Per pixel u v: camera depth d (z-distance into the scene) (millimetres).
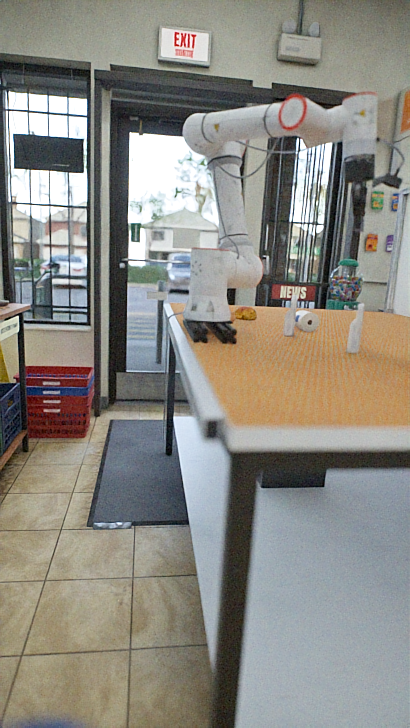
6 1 2647
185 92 2800
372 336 1511
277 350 1145
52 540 1734
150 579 1550
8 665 1185
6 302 2217
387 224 3249
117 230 3197
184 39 2777
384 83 3042
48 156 2943
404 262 2417
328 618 1117
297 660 989
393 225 3257
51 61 2801
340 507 1658
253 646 1021
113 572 1575
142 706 1096
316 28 2850
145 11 2756
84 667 1194
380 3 2919
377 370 969
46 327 3111
